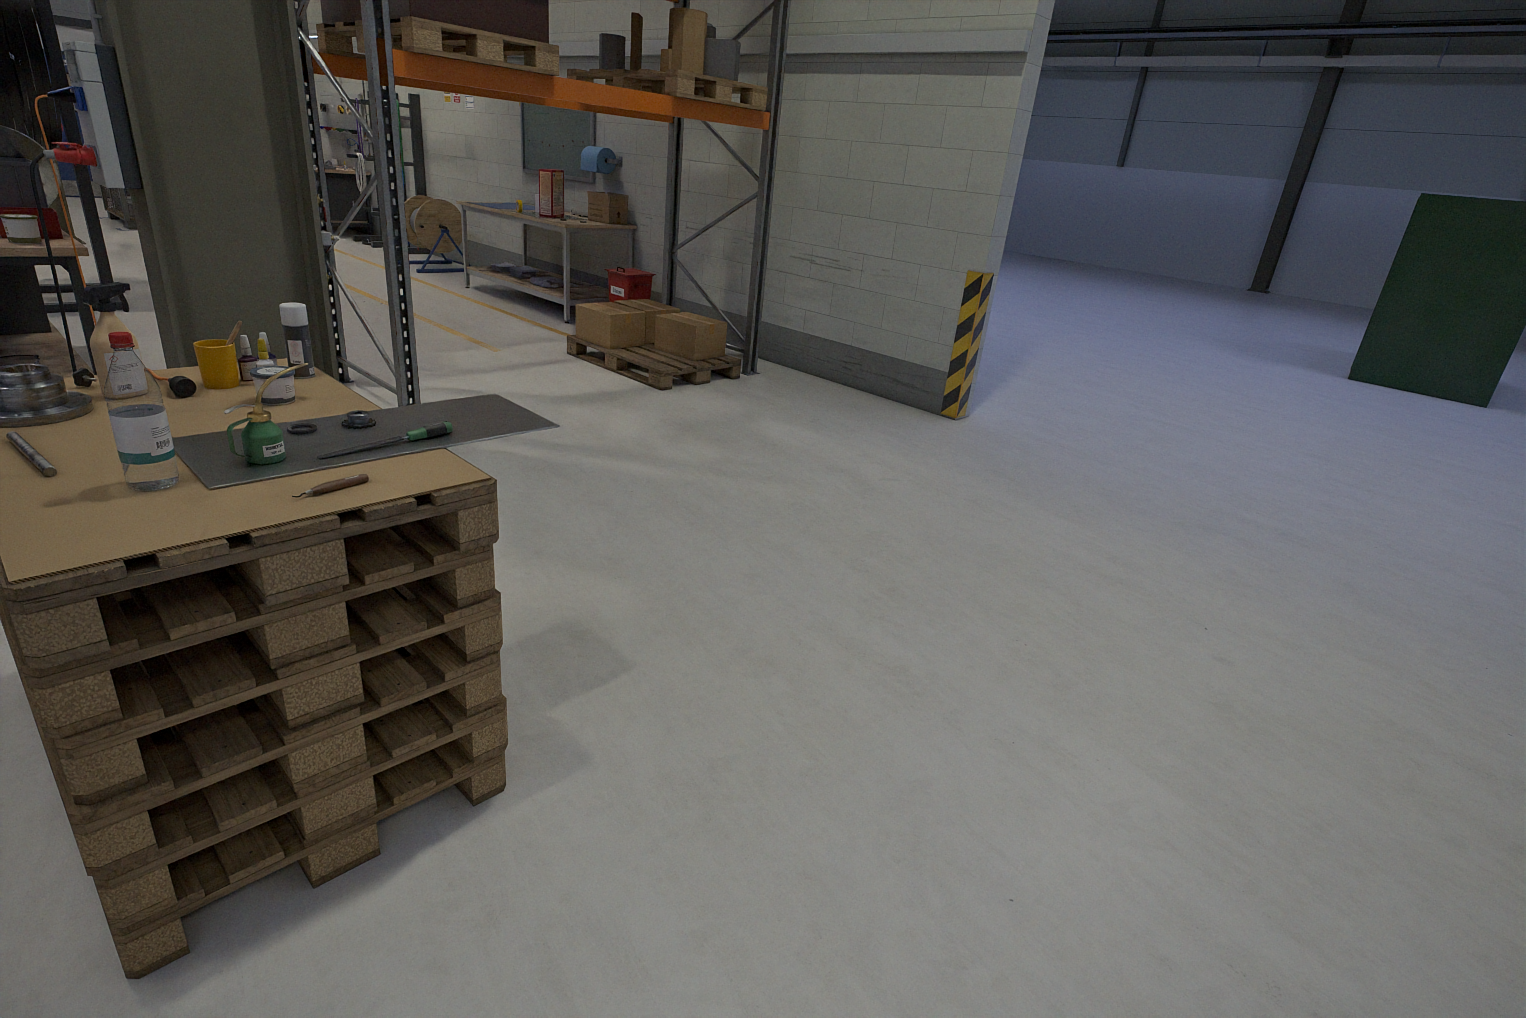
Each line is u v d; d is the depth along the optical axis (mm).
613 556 3289
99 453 1641
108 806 1369
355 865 1800
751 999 1609
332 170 10899
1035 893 1921
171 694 1459
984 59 4931
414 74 3856
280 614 1493
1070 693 2704
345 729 1651
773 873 1900
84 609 1252
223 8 3370
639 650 2691
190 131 3430
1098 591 3424
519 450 4293
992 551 3694
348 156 10575
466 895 1765
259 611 1467
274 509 1487
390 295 4152
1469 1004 1758
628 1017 1552
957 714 2537
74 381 1973
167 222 3480
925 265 5540
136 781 1404
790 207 6241
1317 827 2224
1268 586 3636
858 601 3142
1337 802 2328
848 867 1938
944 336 5565
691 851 1936
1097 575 3568
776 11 5316
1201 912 1917
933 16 5093
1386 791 2394
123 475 1557
